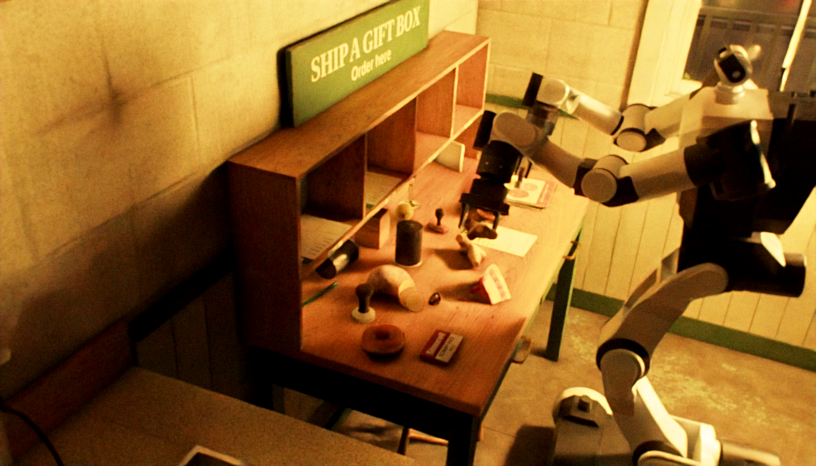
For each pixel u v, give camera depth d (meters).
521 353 3.110
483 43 2.608
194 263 1.648
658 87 2.904
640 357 2.096
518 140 1.783
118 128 1.351
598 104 2.184
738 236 1.859
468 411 1.716
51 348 1.334
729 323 3.182
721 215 1.819
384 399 1.843
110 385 1.462
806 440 2.795
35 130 1.196
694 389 2.990
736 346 3.210
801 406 2.951
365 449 1.351
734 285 1.943
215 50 1.547
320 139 1.794
